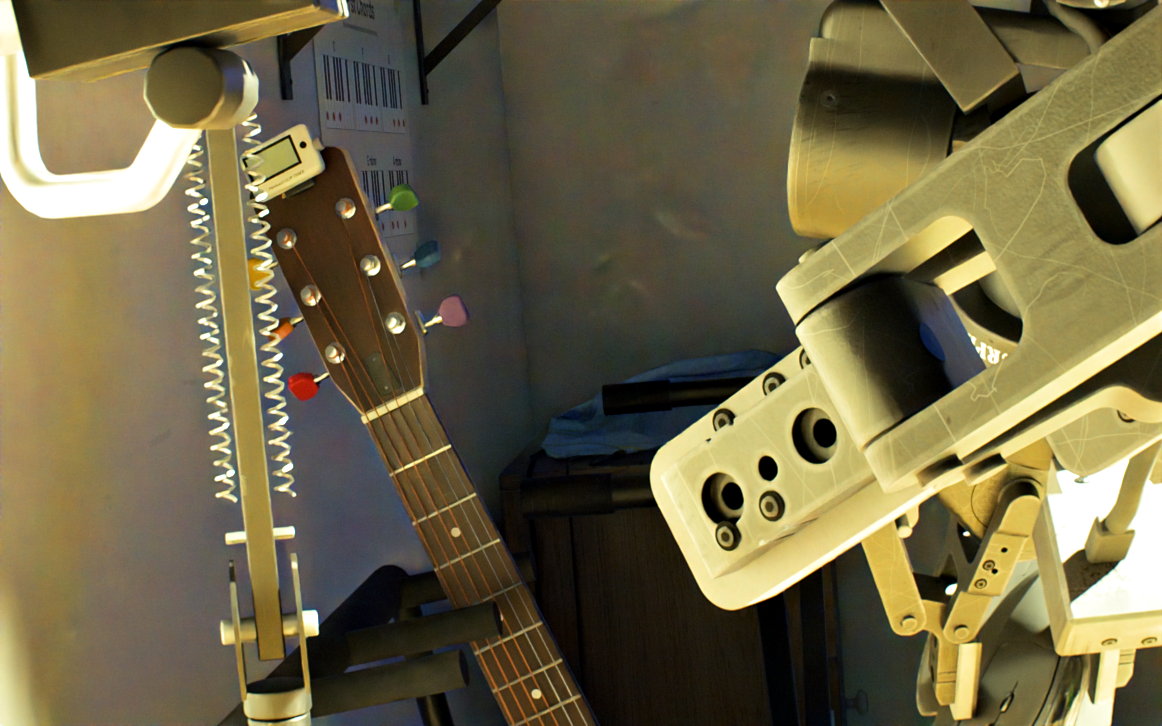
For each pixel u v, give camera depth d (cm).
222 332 161.6
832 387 22.7
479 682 254.7
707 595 27.2
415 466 141.2
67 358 128.5
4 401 118.1
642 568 266.7
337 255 143.9
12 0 40.6
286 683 87.5
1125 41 20.5
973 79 64.0
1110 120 20.7
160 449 144.6
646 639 267.1
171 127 41.0
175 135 42.6
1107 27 63.3
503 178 305.4
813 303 22.7
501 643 141.7
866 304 22.5
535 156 312.5
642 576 266.7
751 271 309.8
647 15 309.5
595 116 311.2
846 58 65.7
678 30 309.1
